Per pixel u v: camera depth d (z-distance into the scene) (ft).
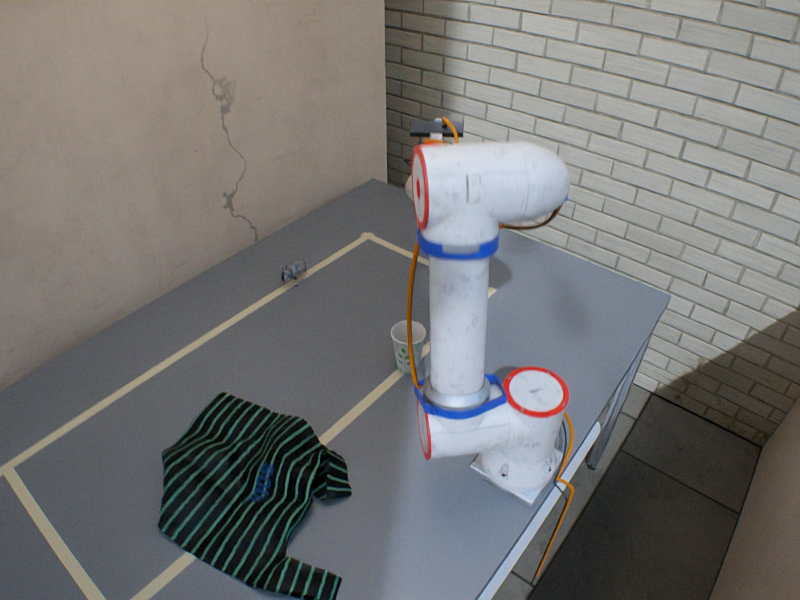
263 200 5.768
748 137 5.192
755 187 5.387
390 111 8.215
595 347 4.401
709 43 4.995
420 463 3.551
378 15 5.927
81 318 4.608
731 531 5.917
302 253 5.447
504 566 4.979
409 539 3.134
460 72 7.070
